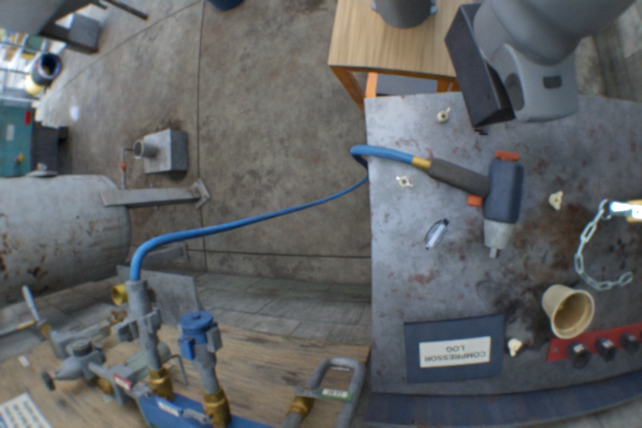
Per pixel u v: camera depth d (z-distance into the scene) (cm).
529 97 18.5
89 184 106.1
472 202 45.7
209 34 164.8
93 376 52.6
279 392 62.9
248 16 155.2
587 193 41.7
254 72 157.2
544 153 44.0
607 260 40.9
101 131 208.1
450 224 50.7
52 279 82.2
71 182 98.0
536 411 41.0
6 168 134.2
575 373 43.8
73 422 38.2
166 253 169.0
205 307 122.3
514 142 45.7
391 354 56.3
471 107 29.9
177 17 172.5
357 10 68.6
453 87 71.1
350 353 80.5
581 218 42.6
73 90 225.6
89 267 100.7
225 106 165.0
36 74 210.1
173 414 39.9
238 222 69.9
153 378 41.2
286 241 160.8
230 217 170.6
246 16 155.6
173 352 78.6
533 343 47.0
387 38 67.3
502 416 43.0
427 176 51.2
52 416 36.6
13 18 97.0
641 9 50.2
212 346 36.0
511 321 48.4
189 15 168.9
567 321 40.8
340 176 148.2
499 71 20.5
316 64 145.9
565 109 18.4
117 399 45.3
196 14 167.0
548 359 45.4
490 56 20.6
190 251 183.6
